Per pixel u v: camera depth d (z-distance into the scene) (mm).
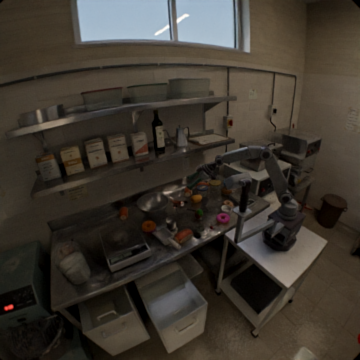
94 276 942
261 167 1712
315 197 2584
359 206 1974
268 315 996
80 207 1346
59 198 1232
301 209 2411
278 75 1906
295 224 939
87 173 1062
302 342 1090
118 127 1268
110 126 1236
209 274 1835
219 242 1422
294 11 1637
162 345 1230
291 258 970
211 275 1822
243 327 1307
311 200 2660
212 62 1426
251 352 1113
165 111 1404
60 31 828
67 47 890
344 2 1297
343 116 1895
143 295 1096
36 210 1166
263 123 2083
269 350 1099
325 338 1061
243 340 1209
